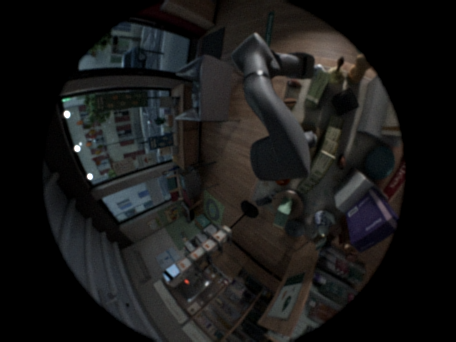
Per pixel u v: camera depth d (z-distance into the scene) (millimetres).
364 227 154
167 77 1446
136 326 545
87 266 643
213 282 2019
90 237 1012
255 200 797
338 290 502
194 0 537
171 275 836
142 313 858
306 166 100
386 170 193
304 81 345
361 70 126
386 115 122
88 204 1218
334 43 380
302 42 572
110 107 1097
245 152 1627
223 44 1131
